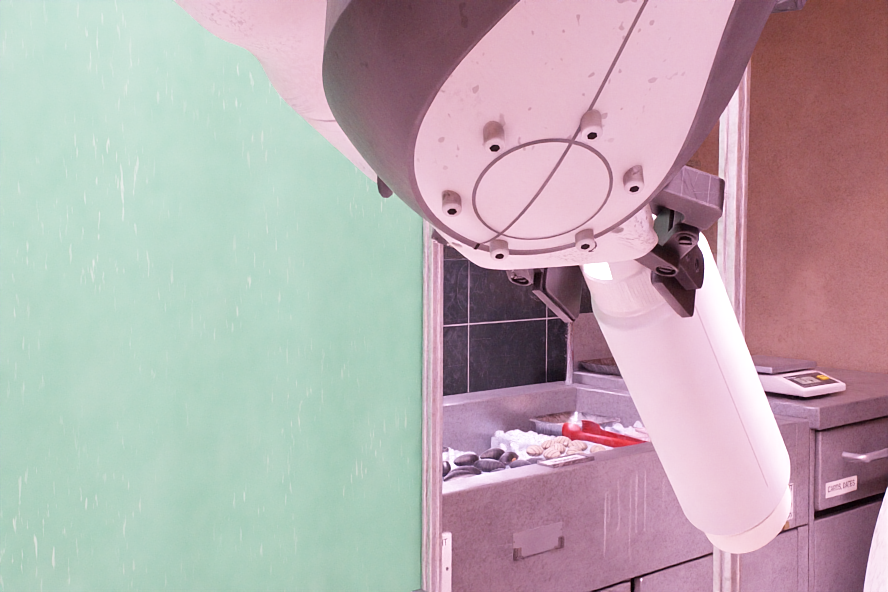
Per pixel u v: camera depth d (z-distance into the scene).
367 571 1.388
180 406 1.202
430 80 0.235
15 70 1.077
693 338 0.567
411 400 1.424
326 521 1.338
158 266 1.179
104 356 1.148
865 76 3.000
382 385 1.392
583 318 2.923
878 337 2.991
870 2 2.986
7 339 1.082
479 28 0.227
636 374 0.585
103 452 1.152
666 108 0.244
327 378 1.331
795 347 3.173
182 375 1.203
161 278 1.182
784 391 2.482
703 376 0.578
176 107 1.186
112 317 1.151
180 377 1.201
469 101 0.235
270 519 1.287
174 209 1.189
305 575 1.319
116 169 1.148
